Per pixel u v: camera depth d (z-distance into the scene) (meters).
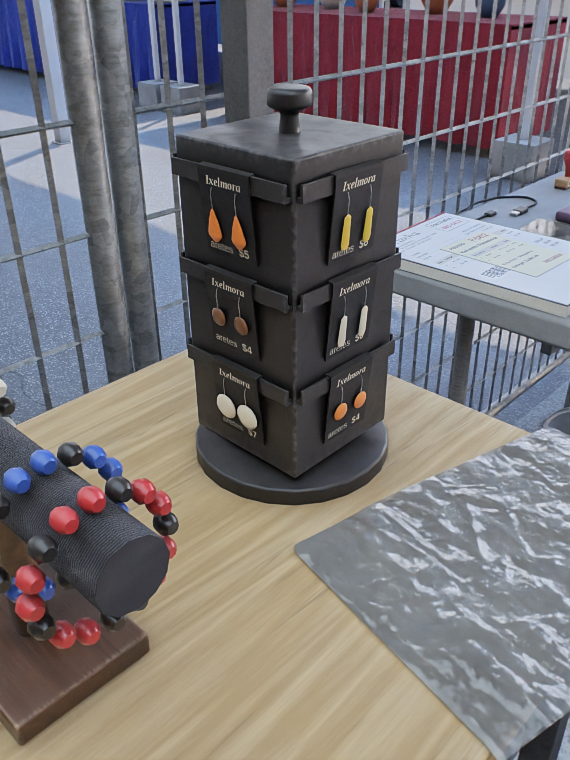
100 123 0.769
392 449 0.651
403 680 0.445
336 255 0.514
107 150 0.804
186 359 0.799
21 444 0.379
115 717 0.426
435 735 0.414
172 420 0.695
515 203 1.271
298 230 0.481
